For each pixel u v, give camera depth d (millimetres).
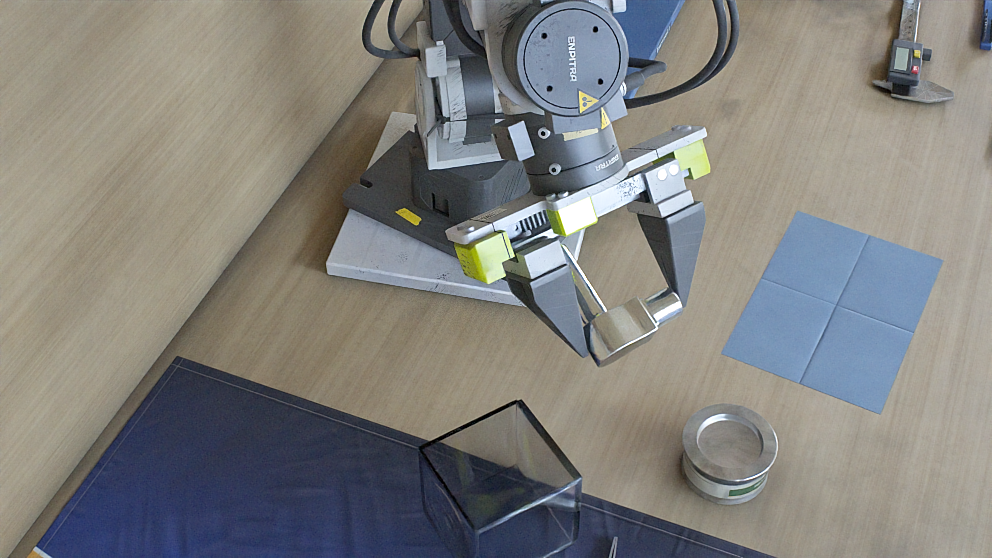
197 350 1015
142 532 902
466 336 1023
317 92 1143
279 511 913
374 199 1095
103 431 962
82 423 932
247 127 1041
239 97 1015
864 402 976
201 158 986
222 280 1066
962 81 1236
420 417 970
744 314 1037
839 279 1062
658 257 773
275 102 1074
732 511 912
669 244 753
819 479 930
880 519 907
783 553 889
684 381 991
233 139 1025
